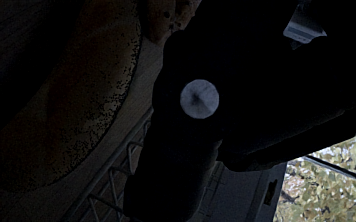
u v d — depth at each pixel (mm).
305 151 75
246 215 679
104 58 160
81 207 272
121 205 386
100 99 161
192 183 53
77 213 267
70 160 153
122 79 173
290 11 51
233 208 691
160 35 257
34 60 150
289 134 63
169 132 50
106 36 159
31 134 134
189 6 285
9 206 163
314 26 1171
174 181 52
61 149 145
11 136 131
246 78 51
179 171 52
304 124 59
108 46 160
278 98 57
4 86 134
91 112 158
